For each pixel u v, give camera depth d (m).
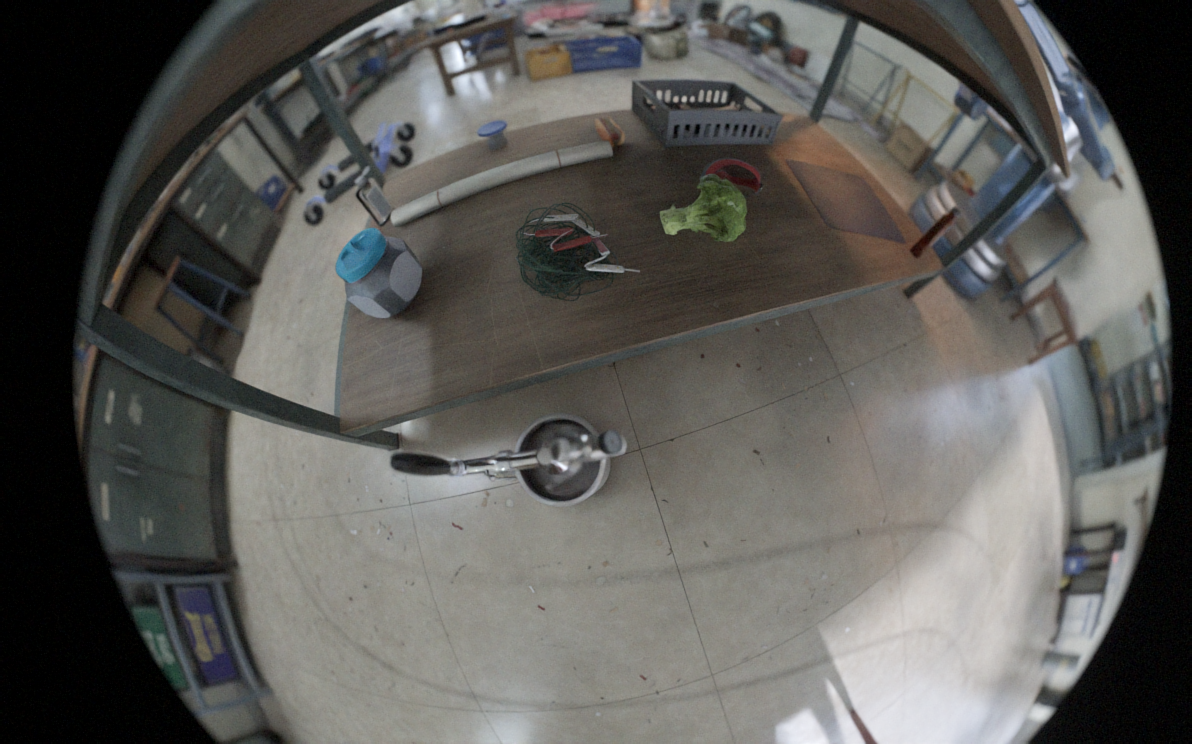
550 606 0.528
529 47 1.906
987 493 0.548
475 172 0.692
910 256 0.617
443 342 0.508
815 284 0.558
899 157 1.236
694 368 0.717
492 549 0.569
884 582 0.506
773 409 0.682
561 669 0.469
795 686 0.423
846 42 0.503
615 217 0.609
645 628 0.512
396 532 0.565
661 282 0.549
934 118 1.005
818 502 0.601
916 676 0.345
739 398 0.692
